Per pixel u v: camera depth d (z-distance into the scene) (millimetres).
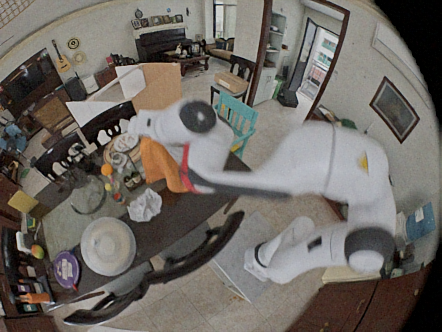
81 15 1518
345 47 386
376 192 77
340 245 181
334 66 652
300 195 1485
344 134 112
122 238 633
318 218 1310
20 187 1936
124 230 667
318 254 240
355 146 97
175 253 909
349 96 699
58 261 640
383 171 65
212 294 1119
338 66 612
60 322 913
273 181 199
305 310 834
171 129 274
